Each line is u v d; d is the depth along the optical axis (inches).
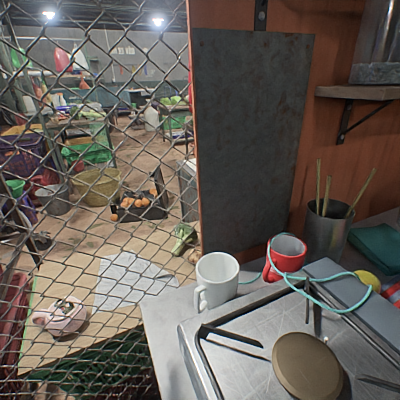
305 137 22.07
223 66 16.11
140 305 19.48
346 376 11.55
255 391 11.10
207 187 19.64
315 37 18.24
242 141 19.24
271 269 20.17
